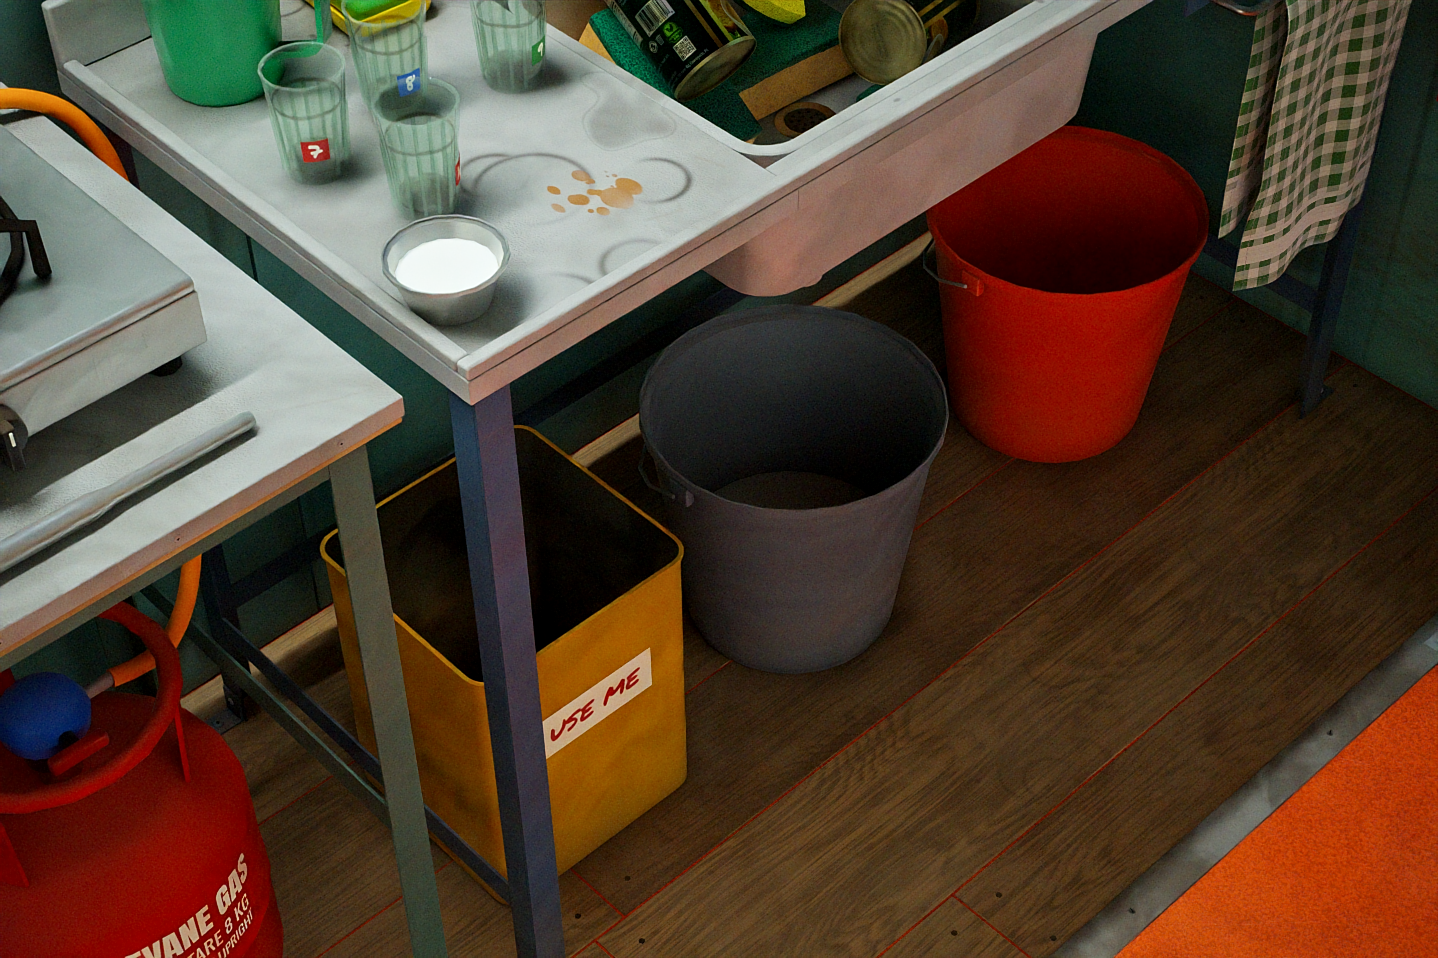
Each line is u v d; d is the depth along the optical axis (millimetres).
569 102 1701
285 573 2203
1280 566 2371
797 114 1935
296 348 1469
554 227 1591
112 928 1704
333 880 2094
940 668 2274
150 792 1750
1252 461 2486
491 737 1772
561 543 2143
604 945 2040
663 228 1589
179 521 1355
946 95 1691
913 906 2067
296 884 2091
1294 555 2382
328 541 1980
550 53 1748
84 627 2110
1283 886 2081
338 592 1985
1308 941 2038
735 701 2245
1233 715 2227
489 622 1664
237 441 1406
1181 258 2424
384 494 2248
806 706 2240
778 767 2185
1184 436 2516
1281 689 2250
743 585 2167
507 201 1613
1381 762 2184
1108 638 2301
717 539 2131
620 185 1624
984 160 1862
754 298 2599
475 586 1651
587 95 1707
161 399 1434
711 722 2226
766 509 2056
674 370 2229
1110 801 2152
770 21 1934
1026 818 2138
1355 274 2533
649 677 2023
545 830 1844
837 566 2138
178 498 1370
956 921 2055
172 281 1402
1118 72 2652
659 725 2079
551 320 1501
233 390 1440
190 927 1742
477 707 1880
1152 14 2568
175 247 1546
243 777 1826
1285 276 2483
